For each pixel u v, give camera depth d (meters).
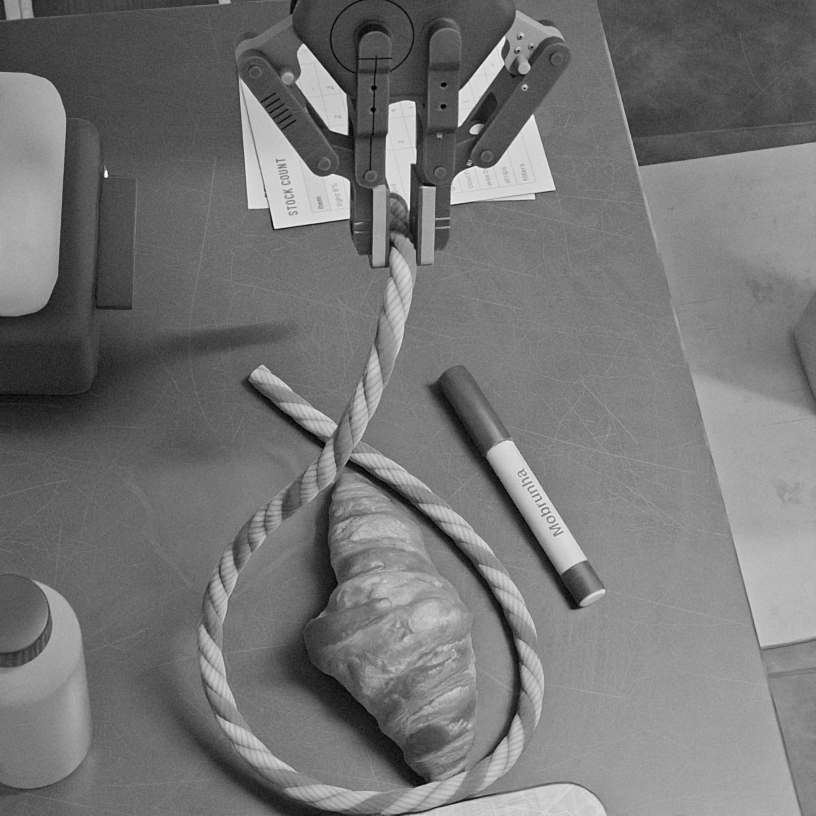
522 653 0.973
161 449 1.012
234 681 0.963
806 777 1.915
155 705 0.955
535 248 1.084
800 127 2.239
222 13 1.130
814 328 2.047
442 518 0.999
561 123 1.120
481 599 0.994
